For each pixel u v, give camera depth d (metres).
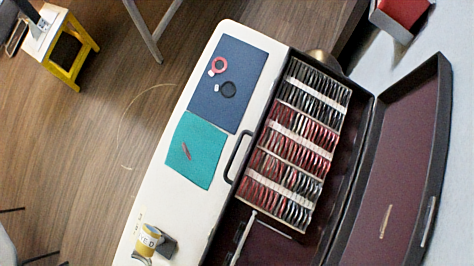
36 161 1.358
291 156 0.510
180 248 0.517
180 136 0.567
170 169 0.553
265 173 0.518
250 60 0.601
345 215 0.468
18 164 1.351
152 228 0.425
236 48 0.608
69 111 1.431
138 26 1.114
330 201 0.526
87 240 1.260
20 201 1.291
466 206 0.198
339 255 0.454
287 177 0.534
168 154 0.559
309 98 0.550
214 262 0.502
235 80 0.590
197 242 0.520
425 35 0.444
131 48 1.512
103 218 1.292
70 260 1.226
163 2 1.584
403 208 0.326
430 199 0.248
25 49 1.022
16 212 1.271
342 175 0.537
